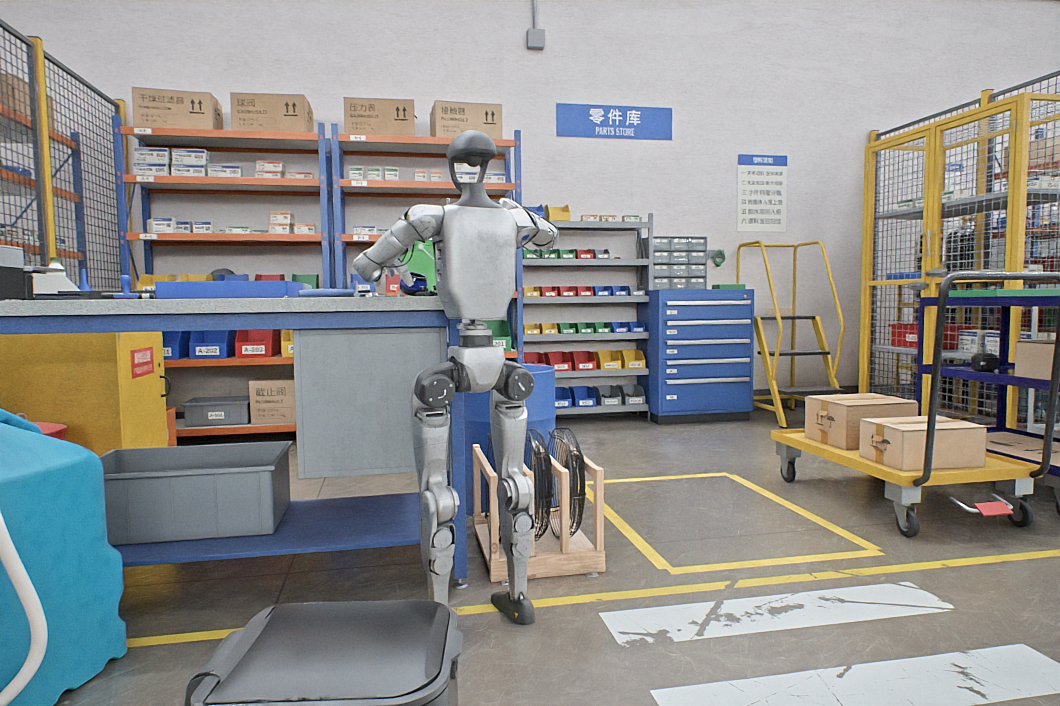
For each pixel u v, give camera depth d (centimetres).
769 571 223.8
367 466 210.1
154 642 181.3
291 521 228.4
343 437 208.1
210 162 461.6
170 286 195.1
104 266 416.1
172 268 461.8
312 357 204.7
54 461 153.6
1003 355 348.3
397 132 441.6
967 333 408.5
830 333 559.9
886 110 555.1
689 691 155.8
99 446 298.6
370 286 441.9
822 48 540.5
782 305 549.9
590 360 507.8
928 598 202.4
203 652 175.9
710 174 530.2
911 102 558.8
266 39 462.7
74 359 294.2
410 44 480.7
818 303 555.9
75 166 380.2
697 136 526.0
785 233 545.9
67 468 156.0
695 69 521.8
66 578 155.7
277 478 224.8
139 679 163.5
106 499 205.6
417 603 92.9
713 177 530.9
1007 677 160.0
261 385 437.6
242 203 467.2
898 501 253.7
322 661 77.2
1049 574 218.8
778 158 539.7
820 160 547.1
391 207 486.3
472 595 208.2
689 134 524.6
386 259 174.8
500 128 455.5
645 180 520.6
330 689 72.6
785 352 487.4
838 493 312.0
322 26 468.9
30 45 334.4
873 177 458.1
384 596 208.2
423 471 180.3
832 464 366.3
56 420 294.6
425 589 212.9
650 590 210.1
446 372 177.6
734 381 490.7
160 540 209.3
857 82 548.4
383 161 483.0
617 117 512.5
